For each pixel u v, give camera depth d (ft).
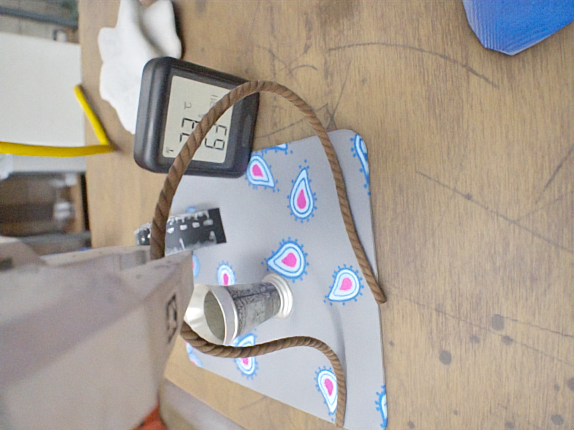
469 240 0.578
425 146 0.616
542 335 0.512
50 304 0.200
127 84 1.093
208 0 1.004
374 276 0.696
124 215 1.525
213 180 1.034
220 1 0.966
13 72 1.939
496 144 0.538
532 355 0.522
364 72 0.684
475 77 0.549
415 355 0.659
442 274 0.613
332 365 0.723
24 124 1.988
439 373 0.628
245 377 1.010
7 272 0.258
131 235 1.490
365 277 0.688
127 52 1.046
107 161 1.617
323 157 0.757
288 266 0.854
